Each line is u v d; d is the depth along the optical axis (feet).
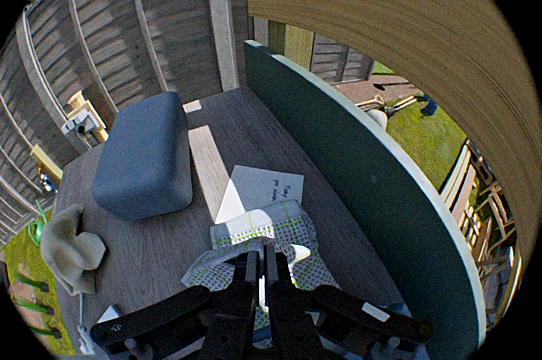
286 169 0.870
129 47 2.373
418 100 6.912
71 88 2.053
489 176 3.229
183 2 2.212
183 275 0.572
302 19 0.524
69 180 0.831
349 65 6.375
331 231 0.678
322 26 0.464
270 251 0.321
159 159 0.525
